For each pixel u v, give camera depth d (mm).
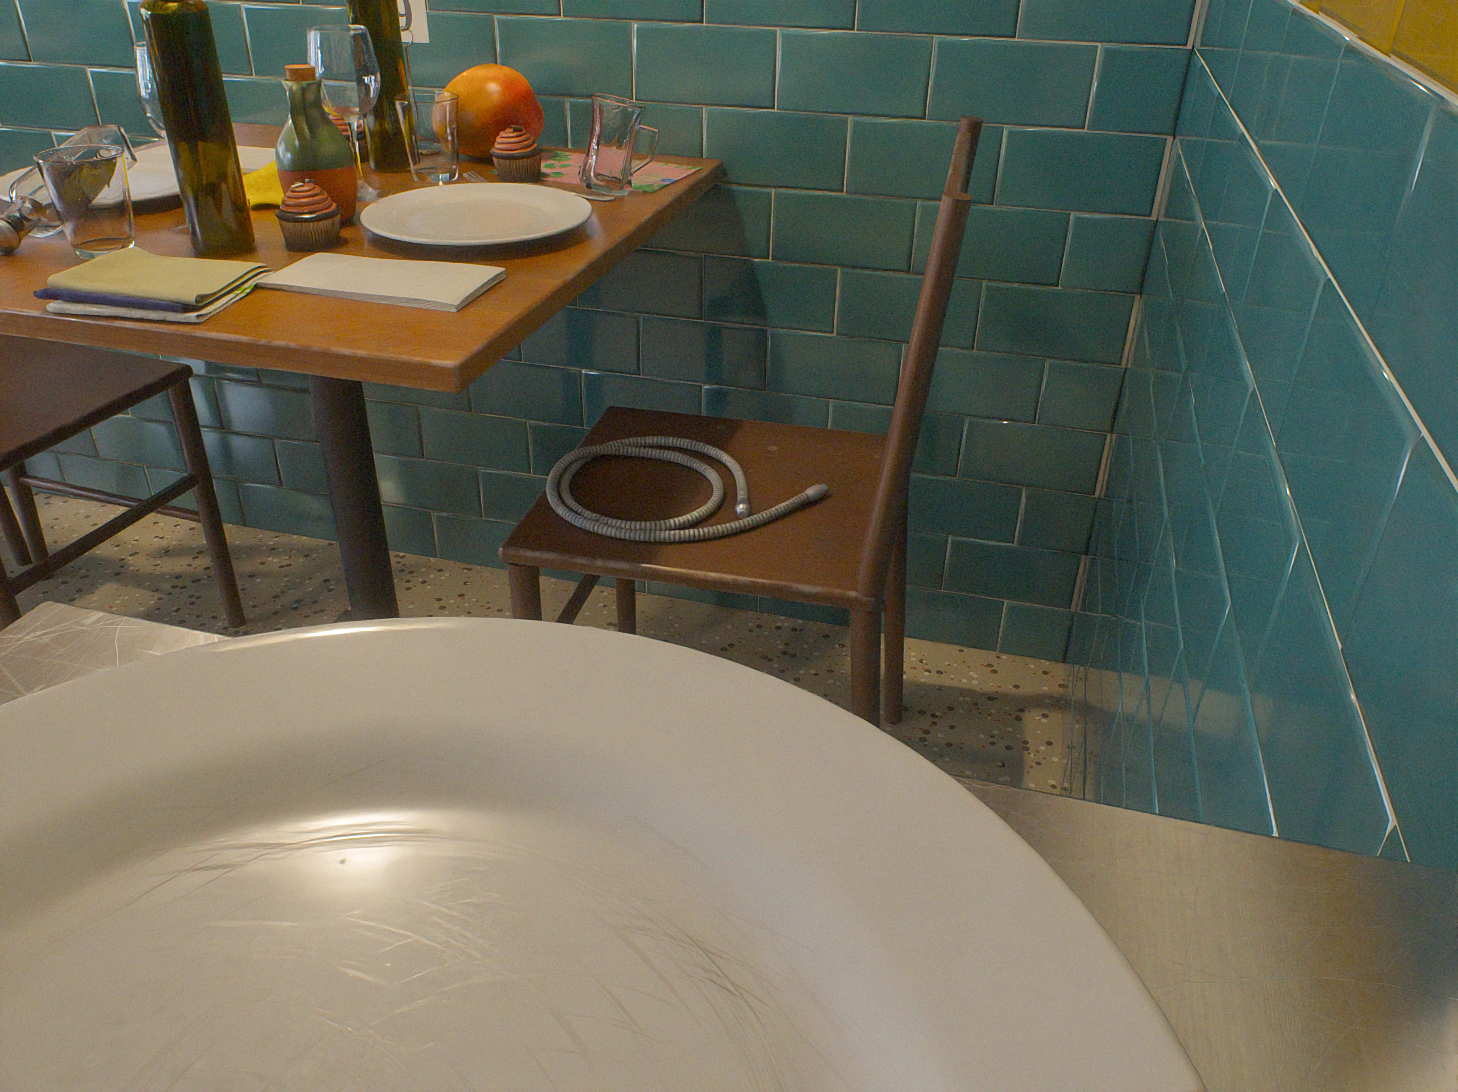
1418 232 453
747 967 182
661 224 1355
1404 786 382
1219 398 828
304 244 1168
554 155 1567
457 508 2011
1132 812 273
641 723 222
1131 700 1030
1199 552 813
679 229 1645
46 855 196
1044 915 180
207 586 1995
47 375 1622
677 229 1646
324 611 1933
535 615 1278
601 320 1752
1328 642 488
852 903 185
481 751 219
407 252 1171
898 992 171
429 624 245
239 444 2074
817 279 1628
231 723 221
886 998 171
